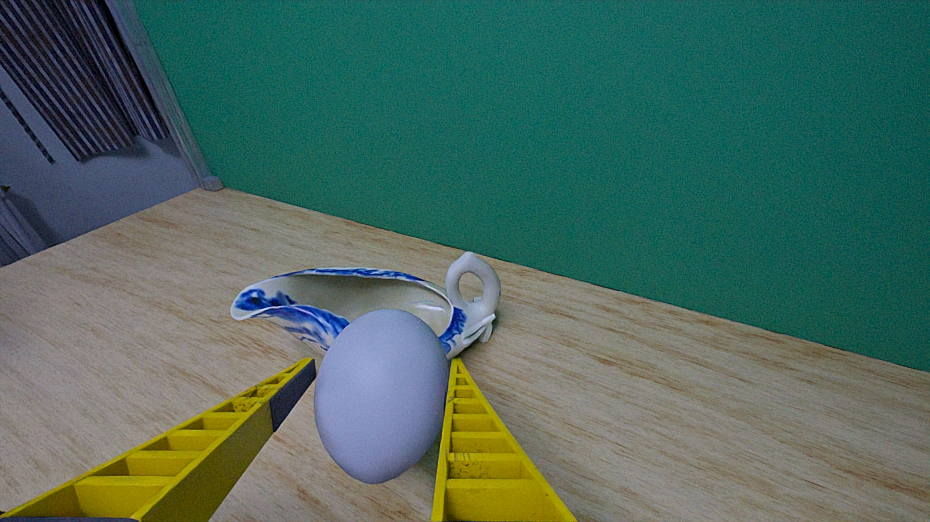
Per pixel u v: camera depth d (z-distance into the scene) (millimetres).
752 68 225
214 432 116
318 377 165
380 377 151
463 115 327
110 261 415
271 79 406
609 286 355
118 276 392
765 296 295
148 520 86
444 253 412
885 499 207
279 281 251
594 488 215
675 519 202
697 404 256
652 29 237
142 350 308
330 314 232
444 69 312
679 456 228
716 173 264
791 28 209
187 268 401
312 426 250
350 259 407
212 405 265
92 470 99
